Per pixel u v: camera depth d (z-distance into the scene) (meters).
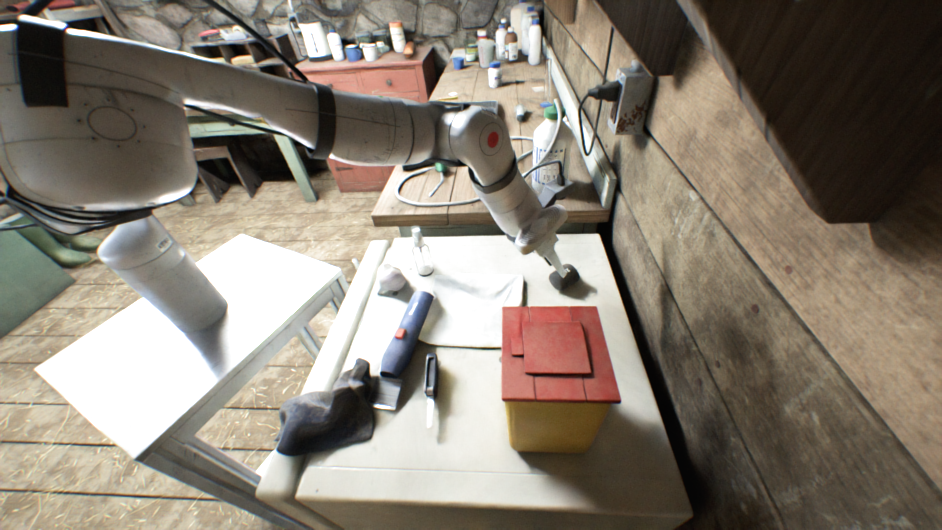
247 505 0.682
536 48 1.821
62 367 0.608
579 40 1.161
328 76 2.146
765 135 0.205
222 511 1.152
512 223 0.501
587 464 0.456
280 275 0.755
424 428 0.505
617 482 0.438
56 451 1.339
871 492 0.241
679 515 0.411
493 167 0.415
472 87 1.630
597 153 0.858
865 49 0.161
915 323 0.211
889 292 0.225
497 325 0.631
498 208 0.481
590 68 1.022
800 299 0.294
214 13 2.318
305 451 0.487
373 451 0.486
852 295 0.249
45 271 1.967
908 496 0.218
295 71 0.310
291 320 0.671
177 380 0.573
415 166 1.022
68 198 0.203
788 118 0.184
